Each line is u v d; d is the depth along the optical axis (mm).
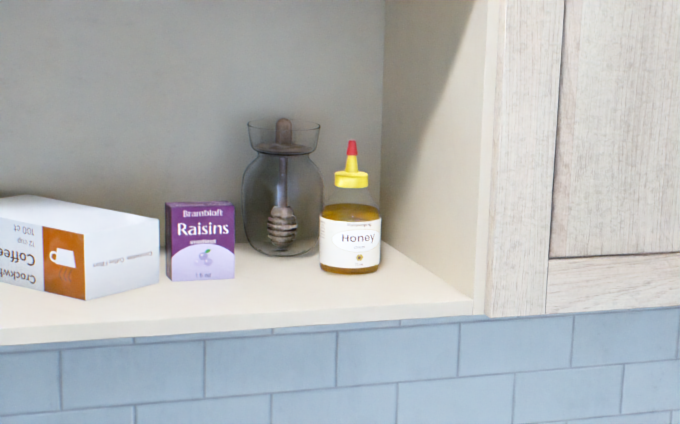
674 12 1599
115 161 1709
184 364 1809
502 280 1595
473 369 1968
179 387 1814
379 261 1697
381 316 1572
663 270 1673
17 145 1663
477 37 1553
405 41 1734
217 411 1842
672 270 1678
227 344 1823
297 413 1885
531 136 1563
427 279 1680
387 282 1658
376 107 1815
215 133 1745
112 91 1687
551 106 1563
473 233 1597
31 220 1542
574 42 1561
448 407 1969
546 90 1555
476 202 1584
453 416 1975
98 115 1688
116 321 1462
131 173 1720
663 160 1643
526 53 1535
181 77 1713
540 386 2016
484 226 1591
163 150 1727
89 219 1562
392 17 1765
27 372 1737
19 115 1655
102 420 1788
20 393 1741
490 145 1569
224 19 1715
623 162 1623
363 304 1567
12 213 1567
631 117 1612
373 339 1899
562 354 2017
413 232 1753
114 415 1792
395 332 1908
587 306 1646
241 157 1765
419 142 1717
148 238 1573
